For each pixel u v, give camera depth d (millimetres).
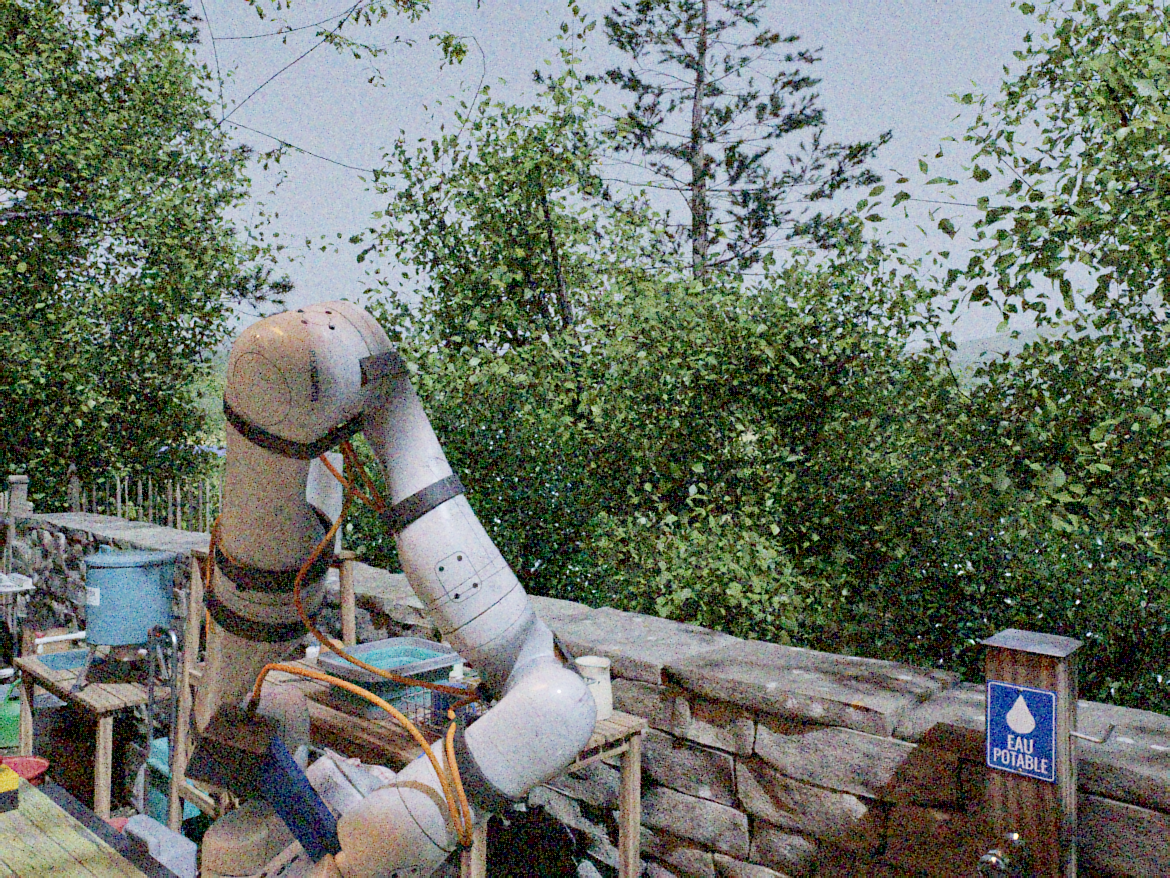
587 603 4080
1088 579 2368
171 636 2865
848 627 3630
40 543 5390
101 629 3224
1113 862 1498
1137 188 3938
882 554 5547
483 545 654
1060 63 4699
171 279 7818
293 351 595
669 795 2134
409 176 6416
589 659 2137
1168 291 4428
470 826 622
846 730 1842
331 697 2202
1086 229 3459
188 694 2707
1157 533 2409
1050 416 3925
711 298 6563
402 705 2074
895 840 1768
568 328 5923
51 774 3735
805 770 1890
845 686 1969
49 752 3895
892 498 5586
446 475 664
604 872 2293
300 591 715
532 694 628
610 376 5882
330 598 3158
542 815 2434
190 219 7864
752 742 1988
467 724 676
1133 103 4500
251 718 635
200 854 2850
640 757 2065
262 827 827
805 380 6205
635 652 2263
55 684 3334
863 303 5790
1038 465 3924
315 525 703
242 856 812
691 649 2328
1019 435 4563
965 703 1864
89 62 9327
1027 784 1463
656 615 4924
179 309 7959
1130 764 1512
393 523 652
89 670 3515
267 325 603
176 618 4032
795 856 1916
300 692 869
